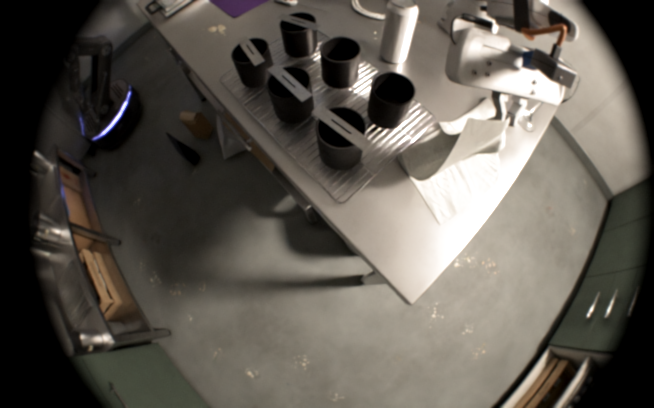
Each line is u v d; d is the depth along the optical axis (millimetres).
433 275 474
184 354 1204
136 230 1395
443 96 582
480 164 533
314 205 513
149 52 1846
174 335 1232
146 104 1661
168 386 912
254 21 662
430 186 519
